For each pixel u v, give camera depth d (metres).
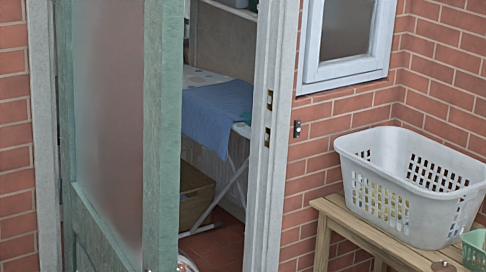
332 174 3.287
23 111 2.364
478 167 3.003
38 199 2.480
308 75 3.010
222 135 3.543
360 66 3.164
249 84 3.967
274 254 3.220
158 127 1.648
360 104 3.244
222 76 4.098
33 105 2.362
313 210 3.292
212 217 4.545
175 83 1.613
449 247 2.931
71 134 2.359
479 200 2.908
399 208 3.091
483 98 3.019
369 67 3.198
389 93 3.328
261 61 2.941
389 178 2.868
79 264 2.462
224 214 4.585
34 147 2.414
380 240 2.952
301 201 3.230
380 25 3.153
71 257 2.527
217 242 4.292
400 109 3.373
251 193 3.178
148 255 1.817
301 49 2.960
